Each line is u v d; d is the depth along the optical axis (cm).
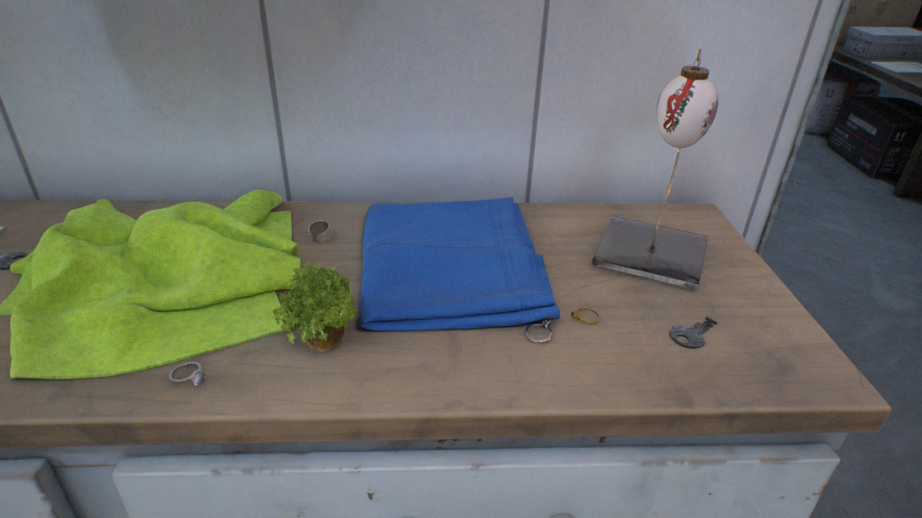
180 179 61.4
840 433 42.9
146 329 43.3
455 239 54.7
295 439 38.6
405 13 54.0
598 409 39.0
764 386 41.3
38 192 61.3
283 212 59.2
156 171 60.8
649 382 41.2
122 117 57.7
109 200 60.7
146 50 54.6
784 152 63.3
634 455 41.4
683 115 48.9
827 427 40.6
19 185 60.8
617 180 64.0
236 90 56.9
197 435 37.9
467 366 42.0
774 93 59.8
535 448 41.6
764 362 43.4
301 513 41.8
